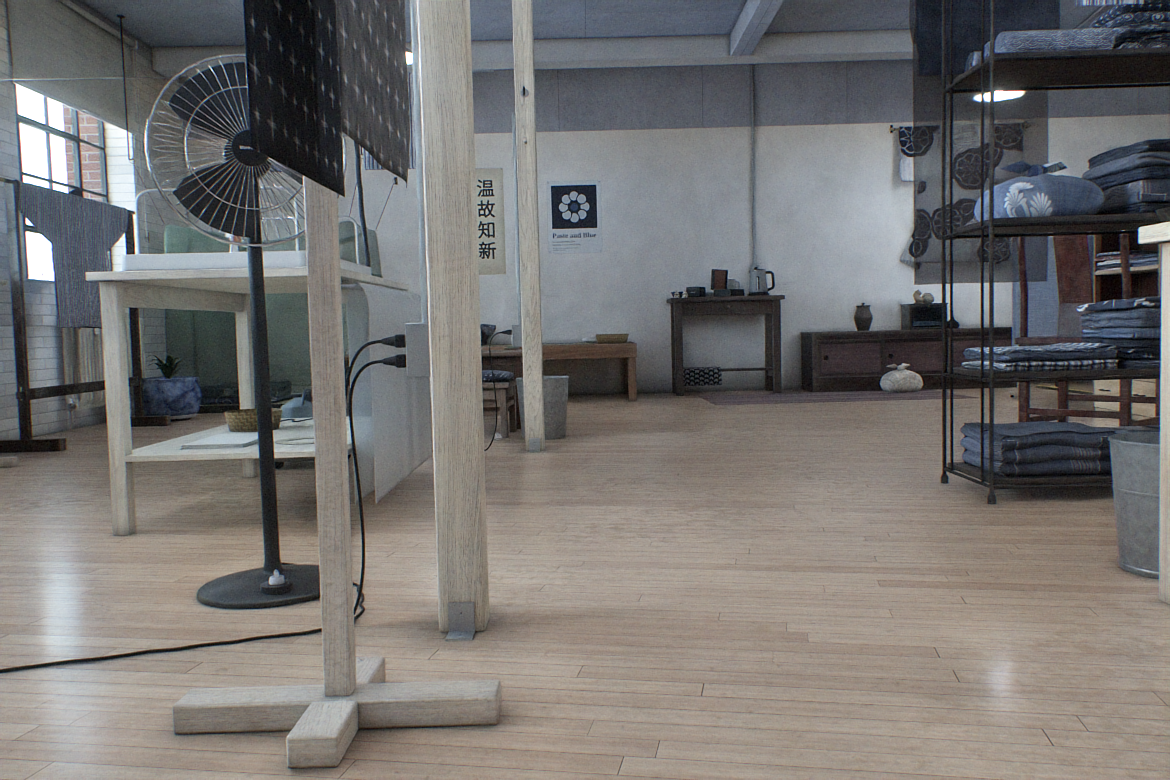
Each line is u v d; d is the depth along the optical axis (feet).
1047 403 21.265
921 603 6.625
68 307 18.370
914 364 26.280
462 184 6.068
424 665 5.640
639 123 27.213
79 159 22.918
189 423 21.619
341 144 3.886
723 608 6.612
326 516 4.748
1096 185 10.163
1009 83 10.929
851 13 23.966
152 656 5.938
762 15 22.130
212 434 11.367
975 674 5.295
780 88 27.167
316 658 5.813
